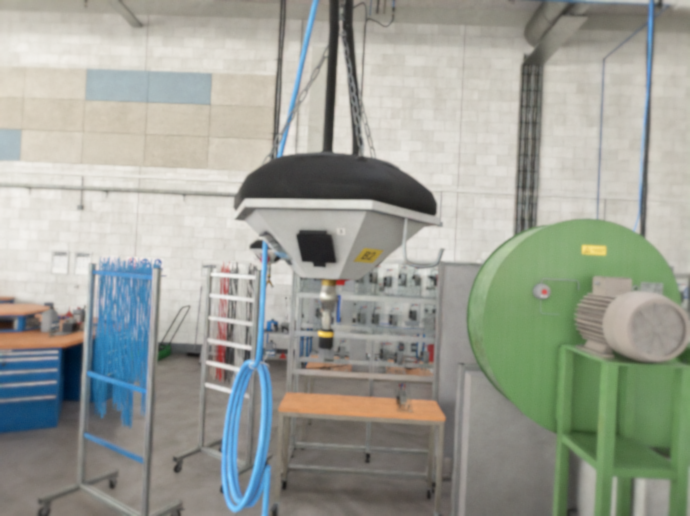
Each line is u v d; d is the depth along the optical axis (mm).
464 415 2959
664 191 8099
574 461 2952
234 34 8365
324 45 8312
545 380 2418
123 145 8370
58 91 8418
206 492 3457
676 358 2399
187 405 5455
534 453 2828
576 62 8171
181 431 4637
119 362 3089
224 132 8315
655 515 2247
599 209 8131
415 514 3295
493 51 8218
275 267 8296
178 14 8398
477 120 8213
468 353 3619
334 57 744
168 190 8236
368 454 4093
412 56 8261
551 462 2824
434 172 8227
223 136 8315
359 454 4293
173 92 8352
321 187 589
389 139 8258
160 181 8377
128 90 8378
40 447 4089
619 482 2344
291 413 3192
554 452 2824
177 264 8351
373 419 3174
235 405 1021
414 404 3428
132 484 3519
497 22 8218
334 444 4257
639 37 8142
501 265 2432
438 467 3157
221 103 8323
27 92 8436
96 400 3210
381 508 3354
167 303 8349
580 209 8141
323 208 595
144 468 2829
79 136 8397
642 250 2410
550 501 2822
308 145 8298
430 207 681
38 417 4492
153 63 8405
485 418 2840
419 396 6329
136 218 8383
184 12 8395
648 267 2408
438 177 8224
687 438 1935
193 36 8388
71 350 5405
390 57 8273
